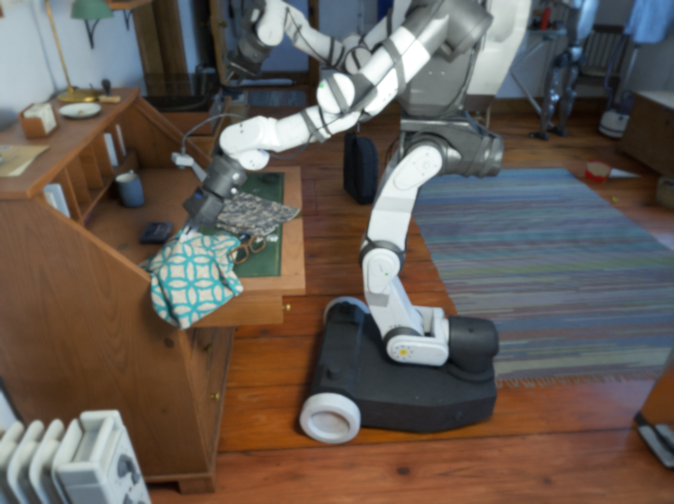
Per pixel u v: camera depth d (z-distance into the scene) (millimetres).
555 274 2535
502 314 2254
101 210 1469
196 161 1744
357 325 1895
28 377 1203
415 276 2517
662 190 3199
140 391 1258
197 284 1108
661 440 1640
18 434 1003
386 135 4415
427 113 1230
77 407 1272
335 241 2811
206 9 4318
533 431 1714
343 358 1742
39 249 1014
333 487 1529
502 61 1128
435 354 1631
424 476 1563
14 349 1153
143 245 1300
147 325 1143
